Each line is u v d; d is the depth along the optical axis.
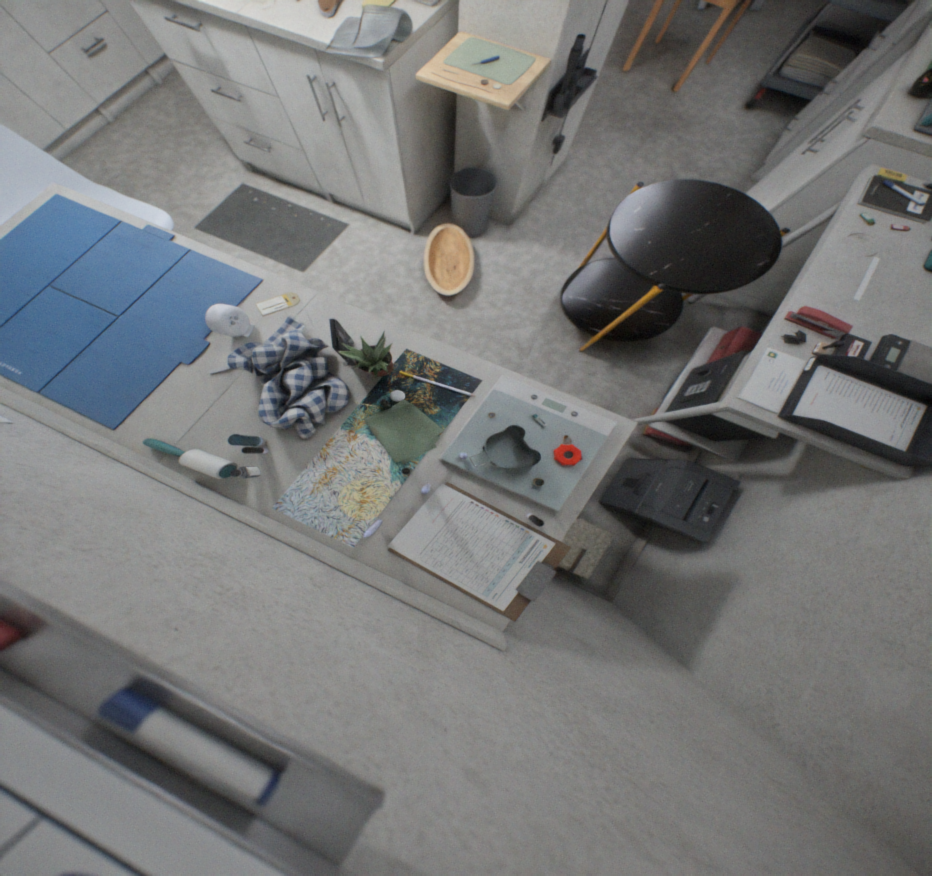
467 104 1.366
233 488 0.709
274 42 1.146
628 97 2.105
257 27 1.109
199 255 0.829
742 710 0.794
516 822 0.304
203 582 0.436
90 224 0.849
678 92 2.113
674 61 2.171
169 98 2.112
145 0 1.200
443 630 0.582
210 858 0.193
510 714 0.444
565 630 0.843
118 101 2.053
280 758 0.224
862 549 0.798
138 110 2.091
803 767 0.655
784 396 0.848
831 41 1.914
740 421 1.085
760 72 2.148
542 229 1.892
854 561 0.796
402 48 1.074
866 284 0.921
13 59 1.646
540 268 1.837
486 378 0.761
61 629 0.236
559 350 1.730
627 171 1.979
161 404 0.750
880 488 0.847
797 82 1.937
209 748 0.216
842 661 0.704
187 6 1.155
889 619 0.685
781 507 1.038
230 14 1.106
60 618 0.241
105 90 1.954
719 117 2.067
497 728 0.409
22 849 0.168
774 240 1.124
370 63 1.065
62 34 1.716
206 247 0.839
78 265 0.822
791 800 0.535
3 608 0.245
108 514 0.490
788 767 0.642
